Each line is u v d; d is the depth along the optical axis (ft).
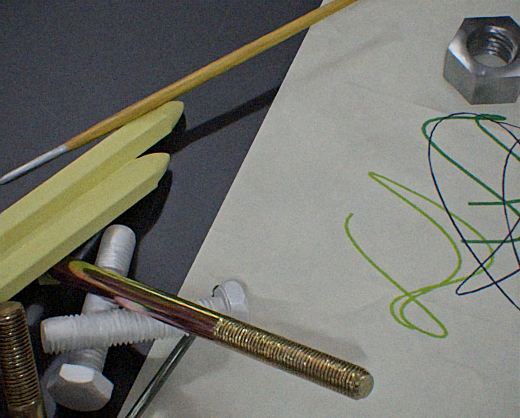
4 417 1.459
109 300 1.456
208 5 1.793
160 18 1.779
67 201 1.549
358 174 1.640
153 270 1.564
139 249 1.579
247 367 1.494
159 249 1.580
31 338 1.513
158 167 1.598
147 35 1.763
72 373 1.420
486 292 1.549
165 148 1.661
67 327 1.418
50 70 1.729
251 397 1.473
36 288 1.549
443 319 1.529
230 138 1.670
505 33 1.702
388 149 1.662
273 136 1.671
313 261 1.571
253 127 1.680
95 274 1.468
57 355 1.501
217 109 1.696
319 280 1.557
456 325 1.525
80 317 1.433
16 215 1.508
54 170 1.642
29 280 1.457
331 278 1.558
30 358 1.364
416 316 1.531
